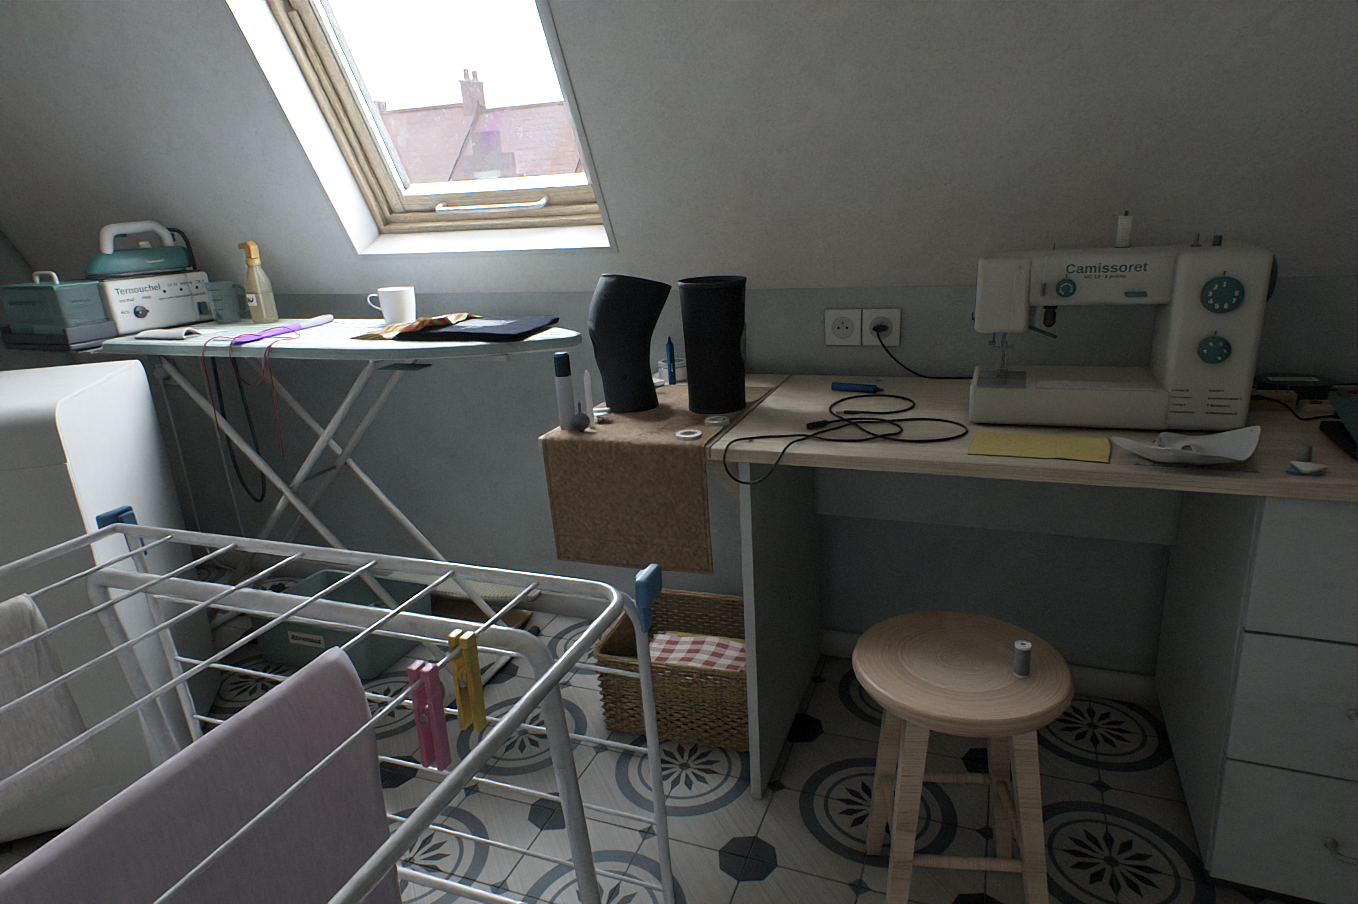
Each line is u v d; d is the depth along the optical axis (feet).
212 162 7.371
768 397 5.849
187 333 7.000
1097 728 6.065
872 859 5.012
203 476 9.473
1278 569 3.975
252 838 1.566
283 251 7.848
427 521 8.456
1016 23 4.763
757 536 5.089
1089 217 5.354
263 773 1.590
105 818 1.366
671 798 5.598
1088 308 5.684
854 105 5.327
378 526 8.725
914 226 5.745
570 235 6.929
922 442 4.644
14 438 4.911
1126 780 5.550
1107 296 4.546
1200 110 4.784
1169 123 4.871
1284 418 4.679
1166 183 5.088
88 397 5.432
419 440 8.180
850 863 4.992
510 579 2.121
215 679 7.128
